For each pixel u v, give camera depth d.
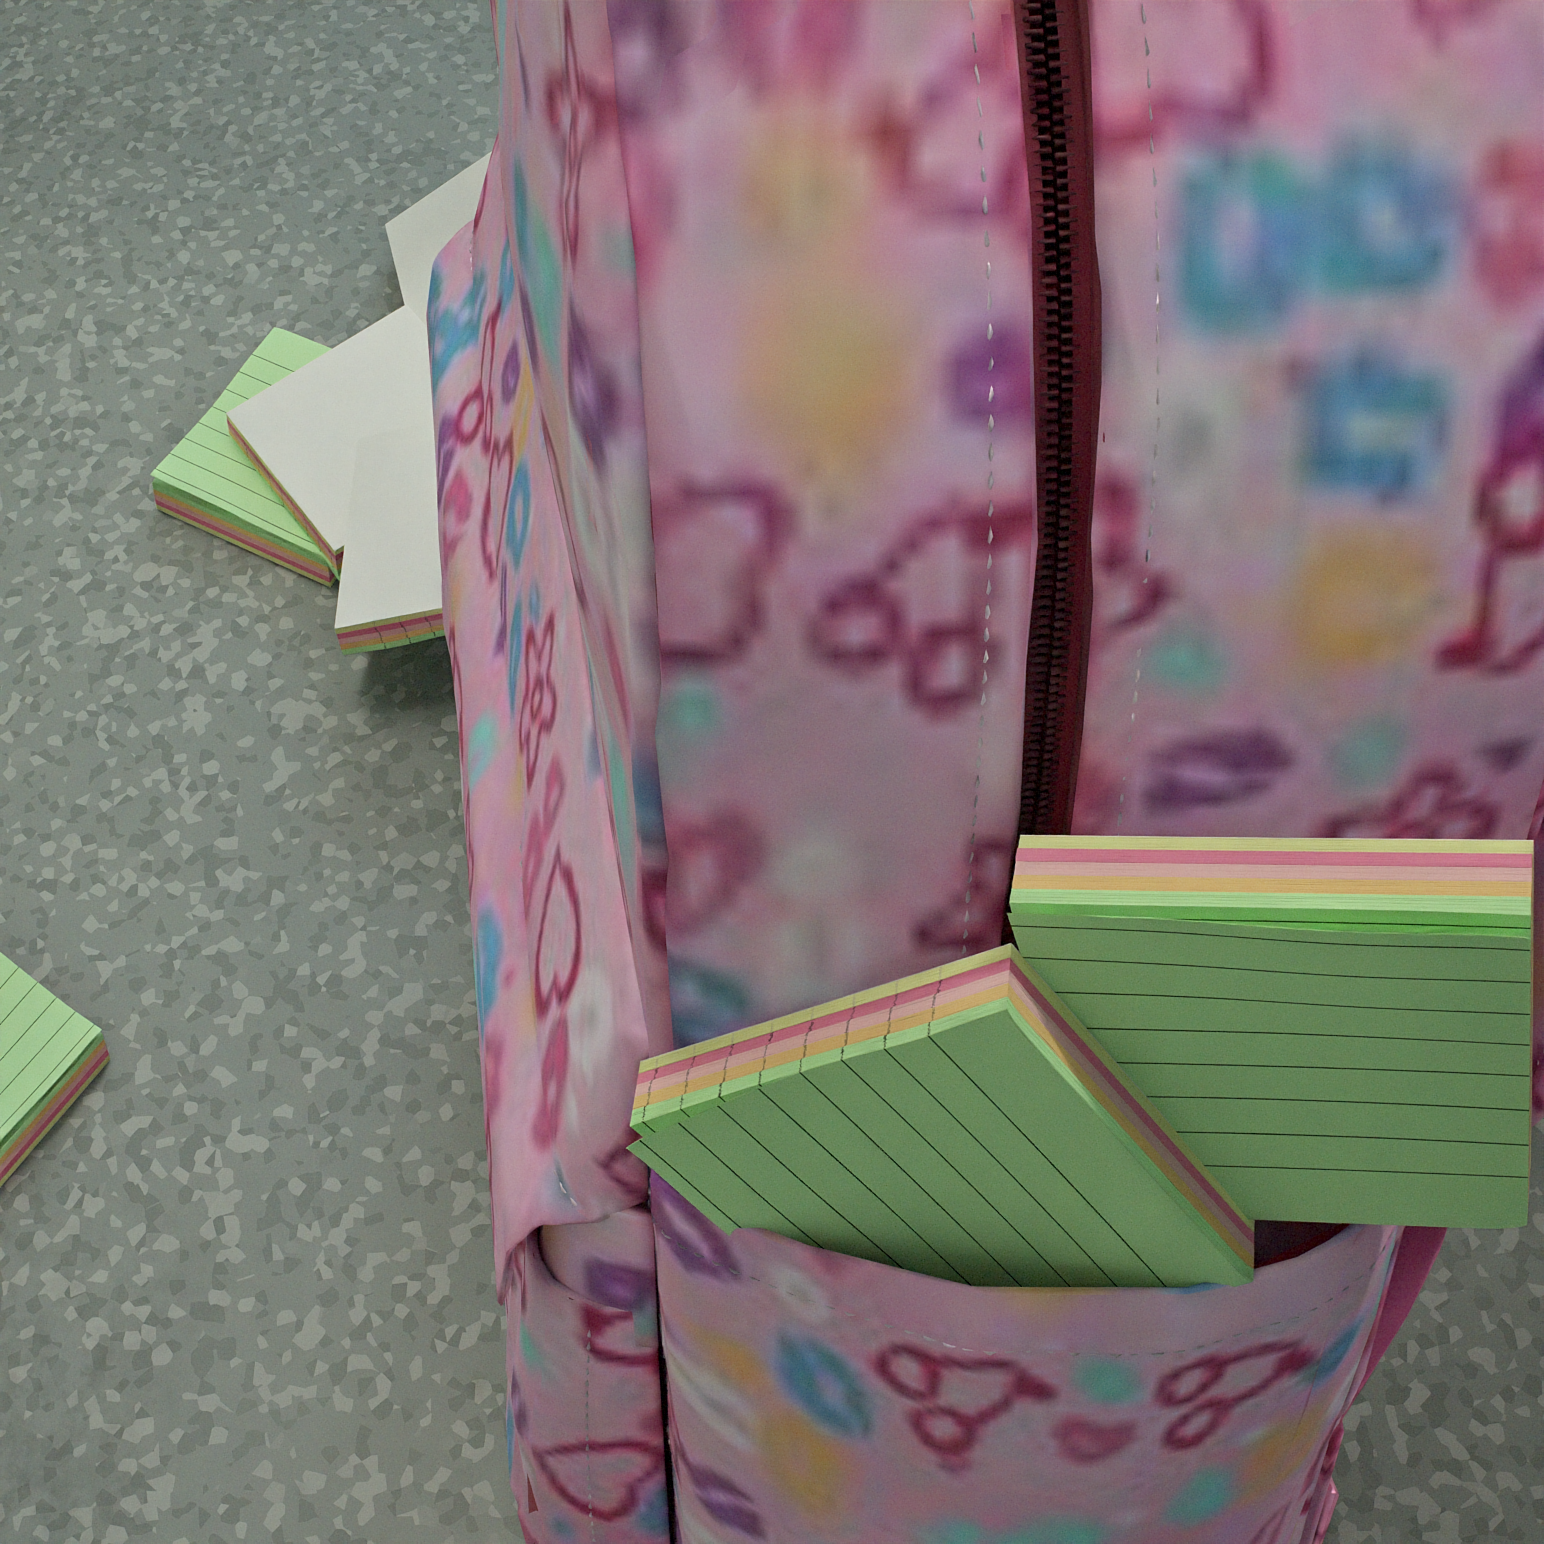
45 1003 0.682
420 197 0.920
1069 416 0.321
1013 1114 0.366
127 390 0.856
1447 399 0.313
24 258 0.903
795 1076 0.371
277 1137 0.668
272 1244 0.647
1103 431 0.315
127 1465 0.607
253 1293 0.638
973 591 0.328
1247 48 0.298
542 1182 0.444
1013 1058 0.355
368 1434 0.614
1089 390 0.319
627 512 0.329
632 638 0.341
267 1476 0.606
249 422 0.811
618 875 0.425
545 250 0.347
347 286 0.888
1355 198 0.301
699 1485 0.467
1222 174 0.302
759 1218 0.401
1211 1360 0.400
